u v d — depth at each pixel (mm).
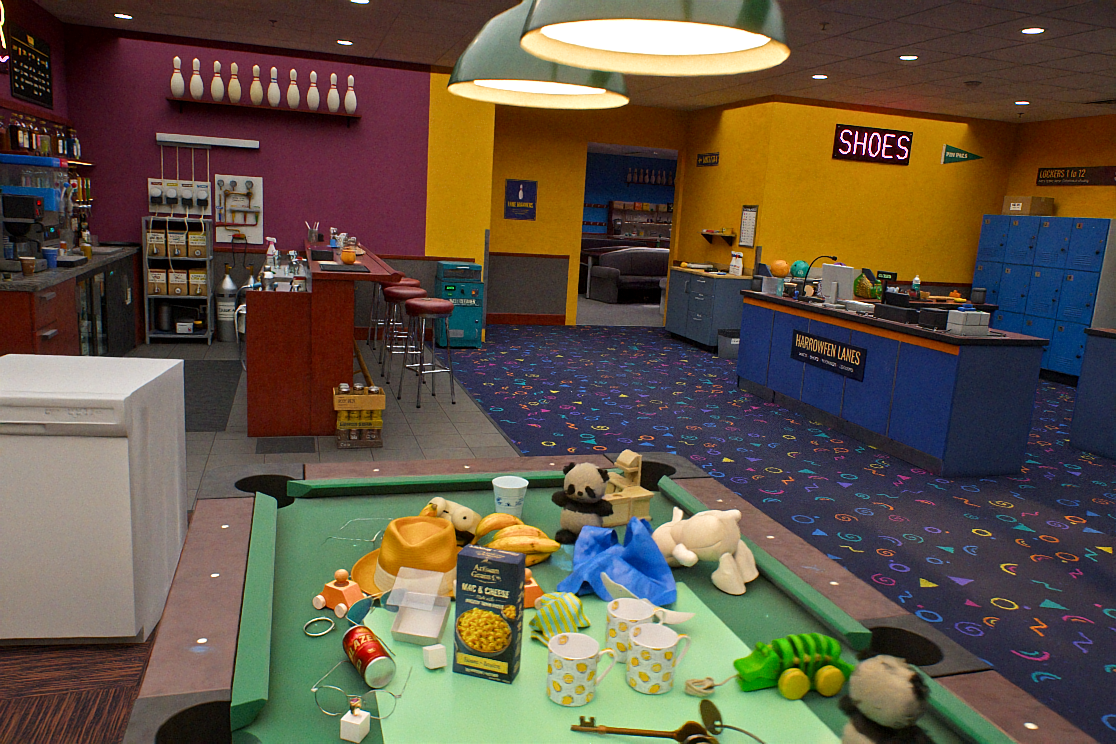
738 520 1849
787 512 4508
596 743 1222
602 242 18362
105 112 7881
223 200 8327
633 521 1774
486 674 1364
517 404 6561
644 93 9762
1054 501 4995
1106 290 8710
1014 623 3382
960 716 1279
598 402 6809
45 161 5529
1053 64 6686
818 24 5857
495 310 10860
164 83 7980
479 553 1347
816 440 6053
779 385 7075
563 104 1815
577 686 1297
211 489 2025
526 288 10926
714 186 10462
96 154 7928
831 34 6137
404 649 1443
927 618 3377
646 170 23041
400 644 1458
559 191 10797
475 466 2339
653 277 14776
